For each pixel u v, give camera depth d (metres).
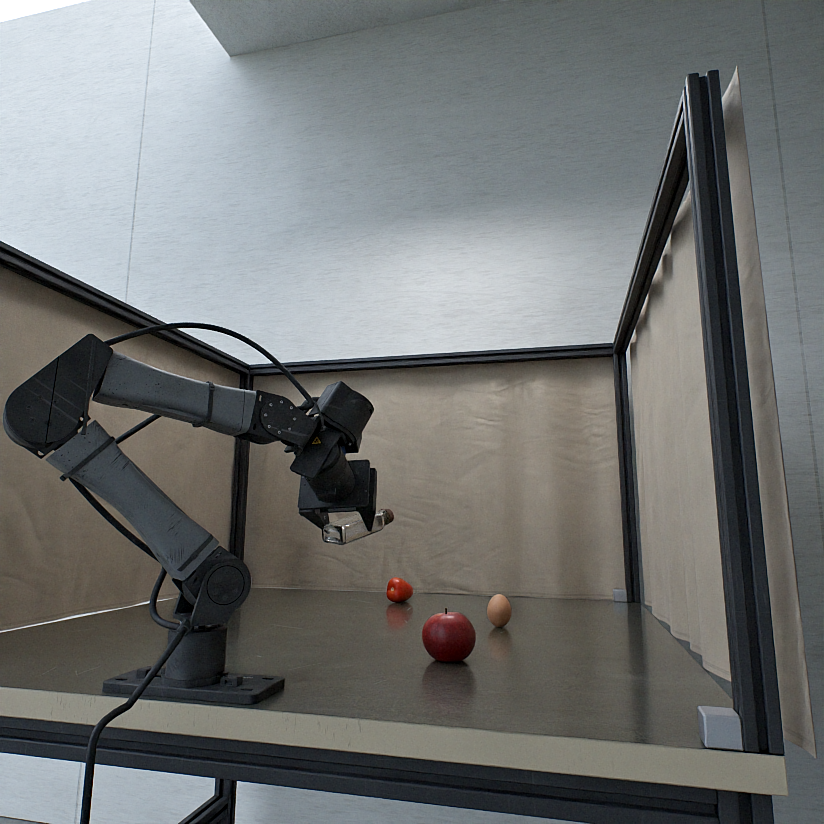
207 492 1.637
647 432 1.271
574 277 1.759
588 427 1.579
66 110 2.384
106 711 0.649
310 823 1.671
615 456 1.540
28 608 1.076
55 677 0.727
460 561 1.599
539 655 0.863
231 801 1.585
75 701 0.660
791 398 1.561
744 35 1.761
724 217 0.585
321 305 1.949
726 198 0.588
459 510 1.623
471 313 1.818
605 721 0.580
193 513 1.563
